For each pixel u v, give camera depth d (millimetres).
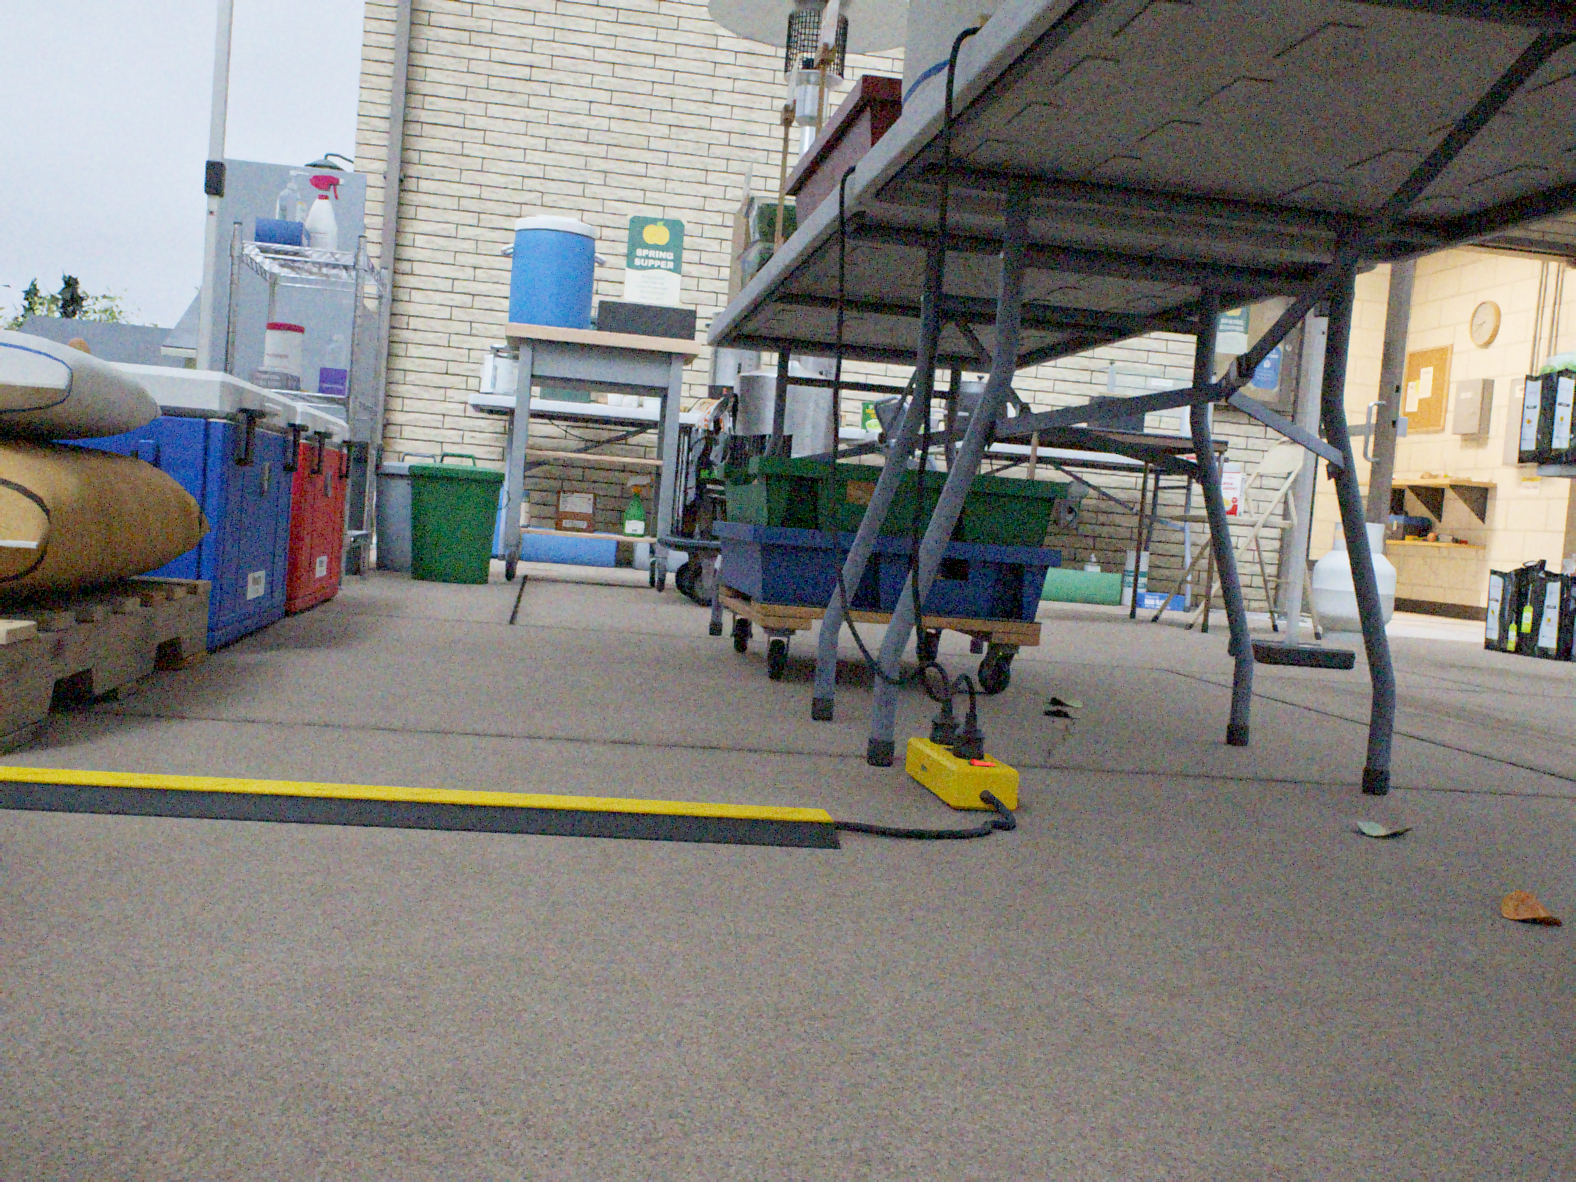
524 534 7177
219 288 5072
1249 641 2313
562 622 3658
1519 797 2012
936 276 1435
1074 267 1830
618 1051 797
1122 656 4064
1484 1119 801
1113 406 1764
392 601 3891
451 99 7629
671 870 1210
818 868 1259
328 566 3622
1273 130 1572
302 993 847
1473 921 1262
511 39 7655
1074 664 3654
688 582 4767
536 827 1307
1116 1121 756
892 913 1131
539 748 1757
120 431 2012
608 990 896
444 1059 765
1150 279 1849
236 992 840
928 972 986
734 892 1155
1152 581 8351
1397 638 6563
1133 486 8301
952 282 2676
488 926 1009
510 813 1325
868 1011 897
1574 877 1489
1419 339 11180
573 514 5602
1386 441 7536
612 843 1290
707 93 7820
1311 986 1027
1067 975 1006
